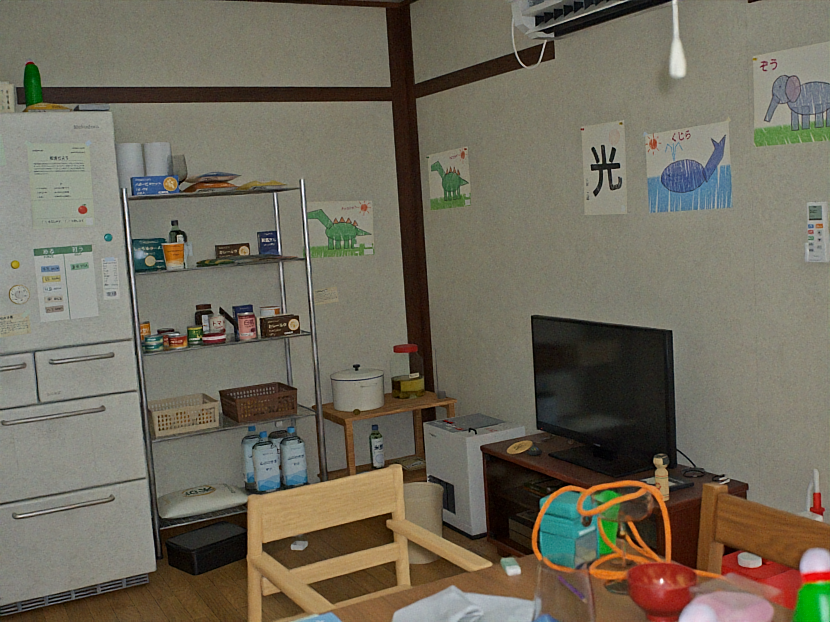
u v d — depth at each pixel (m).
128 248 3.710
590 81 3.440
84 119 3.309
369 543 3.880
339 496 1.998
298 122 4.431
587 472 3.170
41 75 3.881
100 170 3.346
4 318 3.220
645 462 3.196
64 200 3.289
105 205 3.361
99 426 3.398
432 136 4.513
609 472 3.109
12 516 3.251
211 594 3.443
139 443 3.470
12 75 3.828
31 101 3.657
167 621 3.226
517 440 3.667
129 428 3.449
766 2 2.704
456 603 1.498
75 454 3.363
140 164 3.927
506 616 1.469
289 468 4.155
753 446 2.931
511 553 3.519
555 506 1.673
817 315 2.667
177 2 4.128
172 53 4.132
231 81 4.266
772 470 2.873
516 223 3.963
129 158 3.890
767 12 2.705
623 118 3.304
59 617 3.311
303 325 4.505
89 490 3.397
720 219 2.955
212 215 4.263
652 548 2.946
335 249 4.558
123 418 3.437
